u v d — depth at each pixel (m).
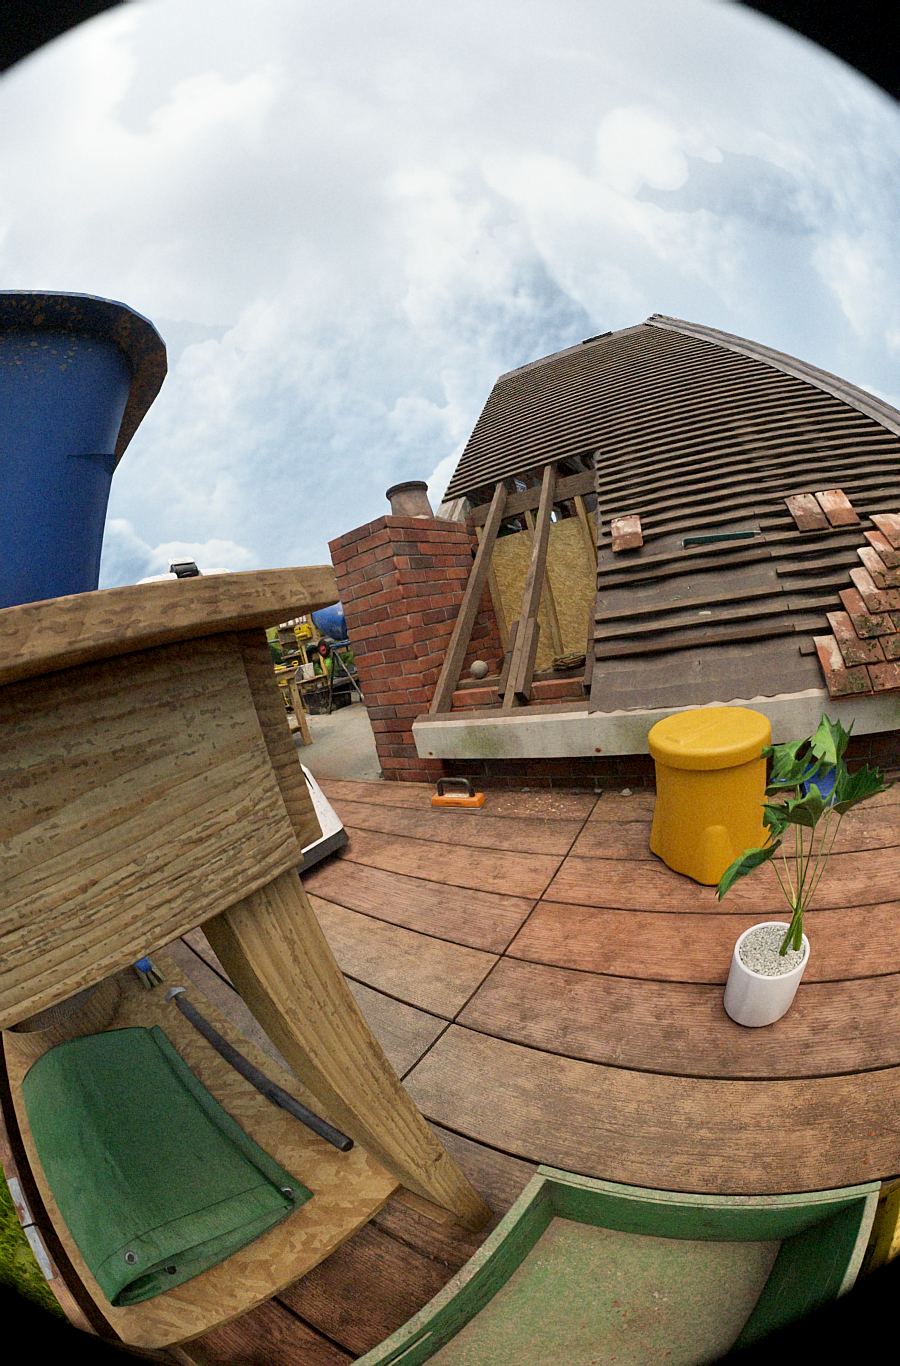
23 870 0.089
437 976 0.892
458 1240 0.236
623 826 1.355
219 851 0.152
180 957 1.041
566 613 3.089
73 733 0.113
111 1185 0.143
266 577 0.153
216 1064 0.460
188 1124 0.303
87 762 0.116
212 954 1.061
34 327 0.089
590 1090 0.484
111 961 0.105
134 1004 0.585
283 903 0.182
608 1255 0.151
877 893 0.562
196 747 0.151
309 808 0.204
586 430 2.746
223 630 0.162
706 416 2.069
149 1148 0.230
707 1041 0.488
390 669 2.279
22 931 0.082
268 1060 0.479
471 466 3.437
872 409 1.244
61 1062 0.325
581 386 3.297
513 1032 0.673
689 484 1.901
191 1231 0.123
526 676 1.873
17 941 0.079
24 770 0.096
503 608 3.377
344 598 2.354
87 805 0.113
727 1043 0.461
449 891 1.255
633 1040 0.563
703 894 0.890
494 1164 0.378
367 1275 0.169
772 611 1.266
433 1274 0.173
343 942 1.085
